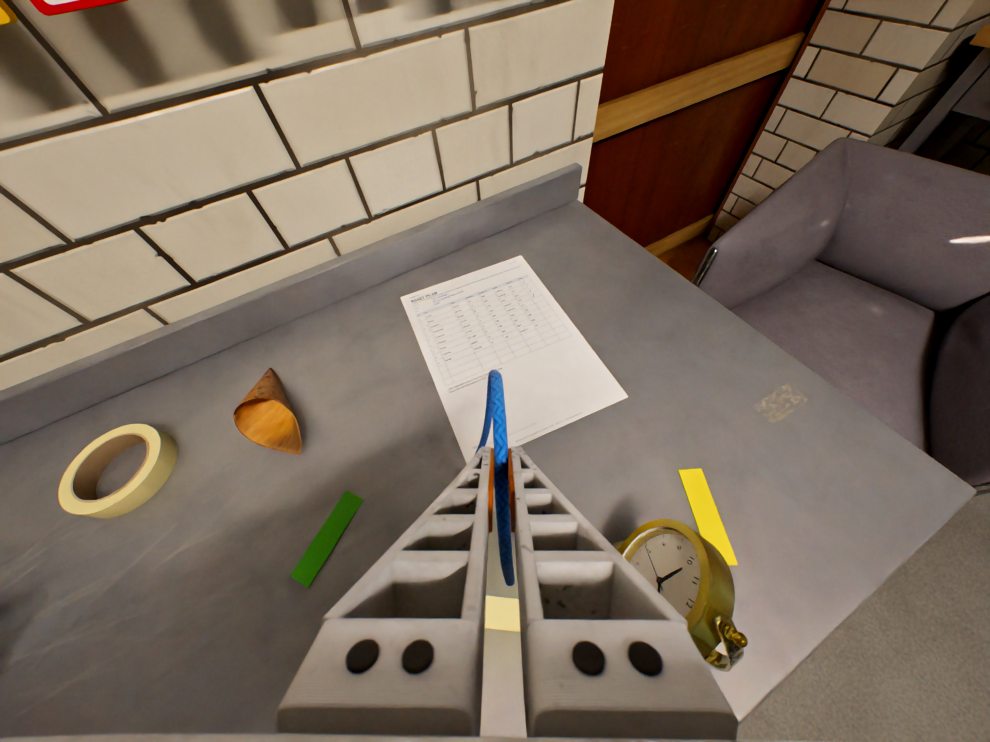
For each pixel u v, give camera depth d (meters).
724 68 1.139
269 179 0.413
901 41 1.038
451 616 0.071
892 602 0.985
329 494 0.381
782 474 0.360
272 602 0.329
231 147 0.376
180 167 0.366
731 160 1.571
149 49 0.303
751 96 1.337
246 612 0.326
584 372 0.441
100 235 0.372
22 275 0.364
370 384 0.457
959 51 1.069
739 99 1.315
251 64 0.340
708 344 0.454
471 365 0.459
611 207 1.382
